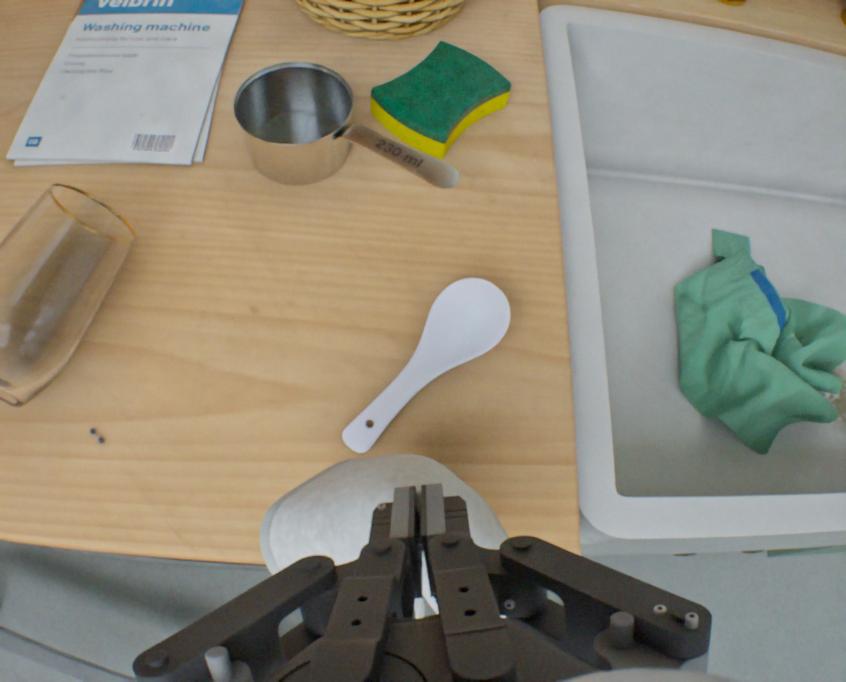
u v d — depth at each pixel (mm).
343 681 114
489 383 416
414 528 189
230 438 388
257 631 147
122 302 416
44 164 451
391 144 420
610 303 732
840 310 760
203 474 378
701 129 720
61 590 1151
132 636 1134
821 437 691
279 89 460
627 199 791
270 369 407
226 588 1188
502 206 470
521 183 479
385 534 192
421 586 187
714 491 657
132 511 366
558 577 152
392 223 456
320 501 260
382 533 192
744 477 666
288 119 482
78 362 397
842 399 711
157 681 127
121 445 380
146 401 392
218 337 412
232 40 514
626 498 415
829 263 786
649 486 654
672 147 754
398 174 473
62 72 482
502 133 497
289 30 523
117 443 380
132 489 371
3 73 487
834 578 1286
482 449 399
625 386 694
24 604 1130
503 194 474
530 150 493
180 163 456
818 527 417
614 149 763
